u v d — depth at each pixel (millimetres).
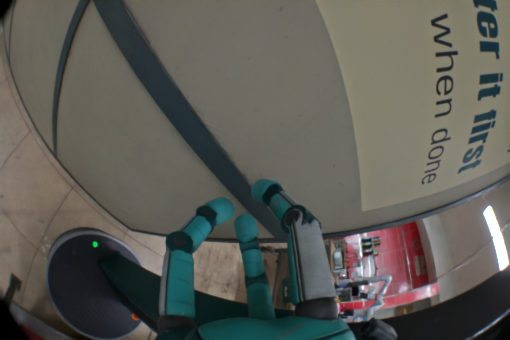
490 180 148
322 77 137
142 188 340
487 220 930
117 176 336
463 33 59
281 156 206
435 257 2118
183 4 105
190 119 186
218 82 156
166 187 309
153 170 279
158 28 121
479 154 127
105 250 475
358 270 4006
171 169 265
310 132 177
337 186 225
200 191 291
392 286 3122
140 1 98
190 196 311
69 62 140
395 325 113
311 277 64
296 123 173
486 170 136
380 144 164
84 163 352
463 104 102
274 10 106
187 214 374
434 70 97
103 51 134
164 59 144
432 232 2513
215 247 1375
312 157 199
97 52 134
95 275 386
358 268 4050
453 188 185
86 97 187
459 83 92
